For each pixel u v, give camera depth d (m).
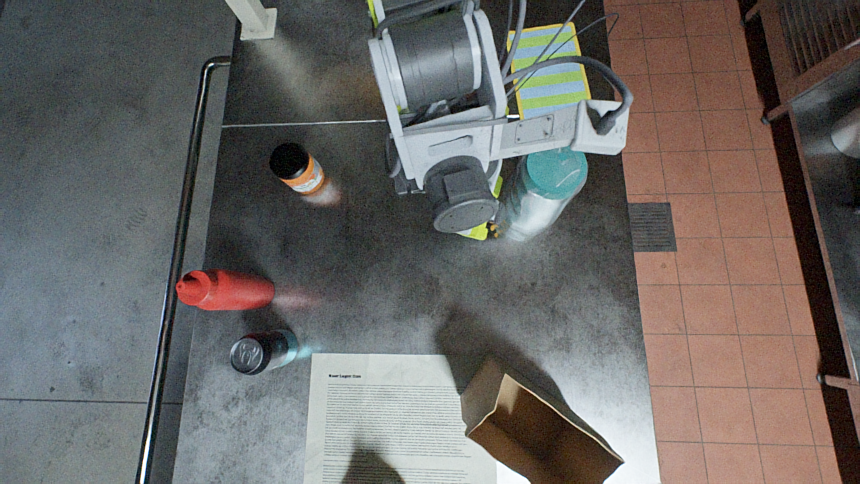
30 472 1.442
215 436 0.542
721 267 1.409
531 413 0.512
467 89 0.241
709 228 1.445
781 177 1.466
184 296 0.433
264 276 0.579
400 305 0.563
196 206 1.638
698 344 1.357
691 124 1.543
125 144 1.737
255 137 0.647
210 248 0.607
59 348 1.543
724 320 1.368
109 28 1.898
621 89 0.214
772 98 1.541
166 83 1.795
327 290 0.577
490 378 0.437
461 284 0.563
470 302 0.556
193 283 0.426
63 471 1.433
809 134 1.345
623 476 0.491
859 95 1.325
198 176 1.670
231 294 0.467
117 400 1.477
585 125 0.253
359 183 0.612
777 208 1.441
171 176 1.681
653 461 0.492
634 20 1.672
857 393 1.144
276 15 0.699
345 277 0.579
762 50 1.591
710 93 1.567
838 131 1.306
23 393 1.513
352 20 0.685
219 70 1.788
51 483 1.426
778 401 1.296
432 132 0.232
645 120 1.563
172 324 0.646
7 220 1.697
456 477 0.505
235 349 0.467
